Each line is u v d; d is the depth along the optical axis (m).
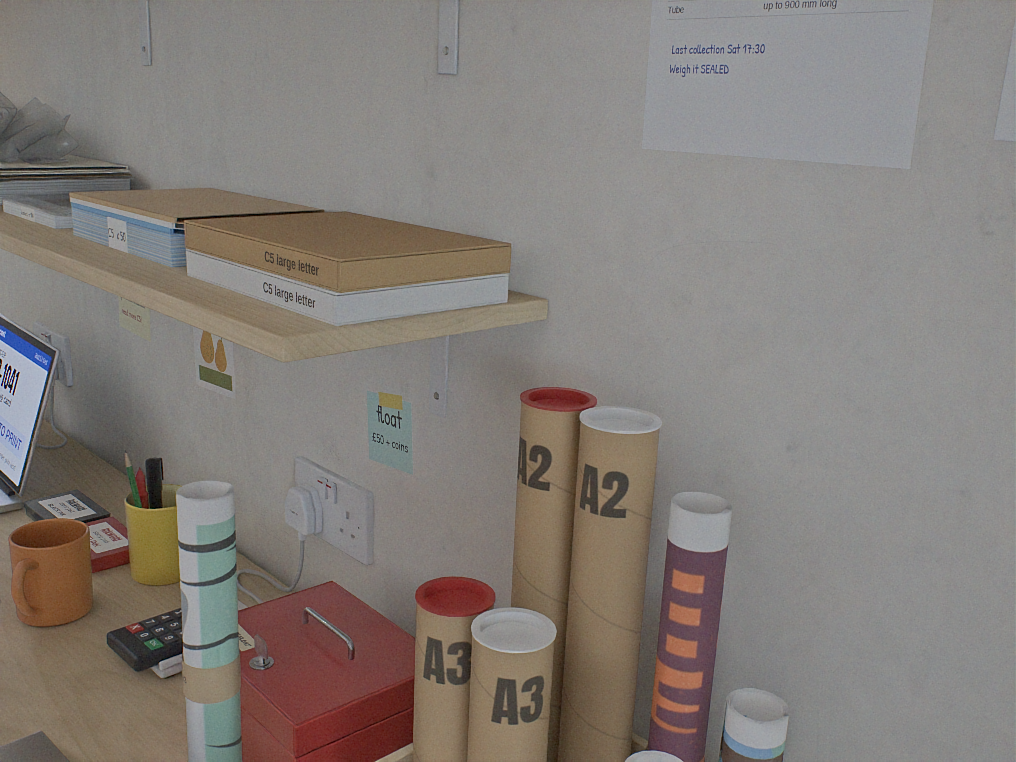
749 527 0.747
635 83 0.761
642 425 0.722
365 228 0.872
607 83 0.780
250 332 0.717
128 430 1.567
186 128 1.282
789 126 0.674
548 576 0.760
